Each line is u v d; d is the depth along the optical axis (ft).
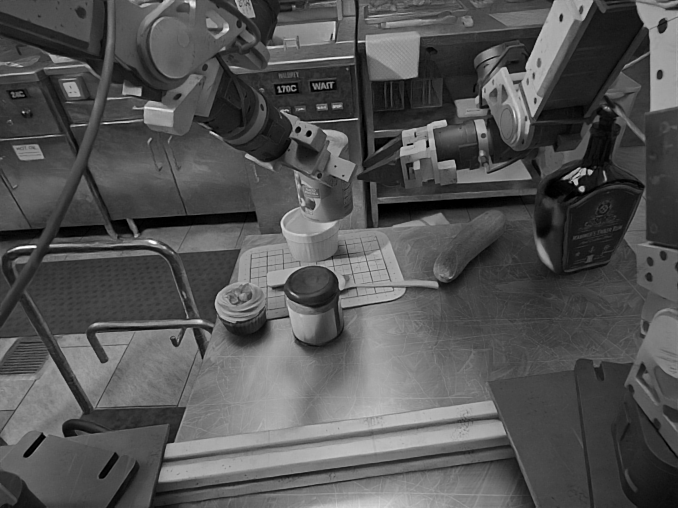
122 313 6.741
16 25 0.866
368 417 1.501
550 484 1.266
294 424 1.658
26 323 6.749
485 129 1.862
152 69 1.103
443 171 1.803
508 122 1.617
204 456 1.463
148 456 1.437
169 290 7.068
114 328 3.010
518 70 1.835
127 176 7.416
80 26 0.949
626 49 1.308
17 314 6.929
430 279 2.217
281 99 5.981
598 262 2.135
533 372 1.746
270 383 1.811
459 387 1.721
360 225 7.113
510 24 6.100
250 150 1.609
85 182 7.353
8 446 1.508
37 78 6.383
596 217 1.963
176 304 6.796
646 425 1.112
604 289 2.062
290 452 1.428
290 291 1.809
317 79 5.808
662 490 1.093
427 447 1.407
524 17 6.348
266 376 1.840
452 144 1.887
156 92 1.180
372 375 1.799
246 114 1.453
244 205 7.679
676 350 0.982
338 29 6.897
